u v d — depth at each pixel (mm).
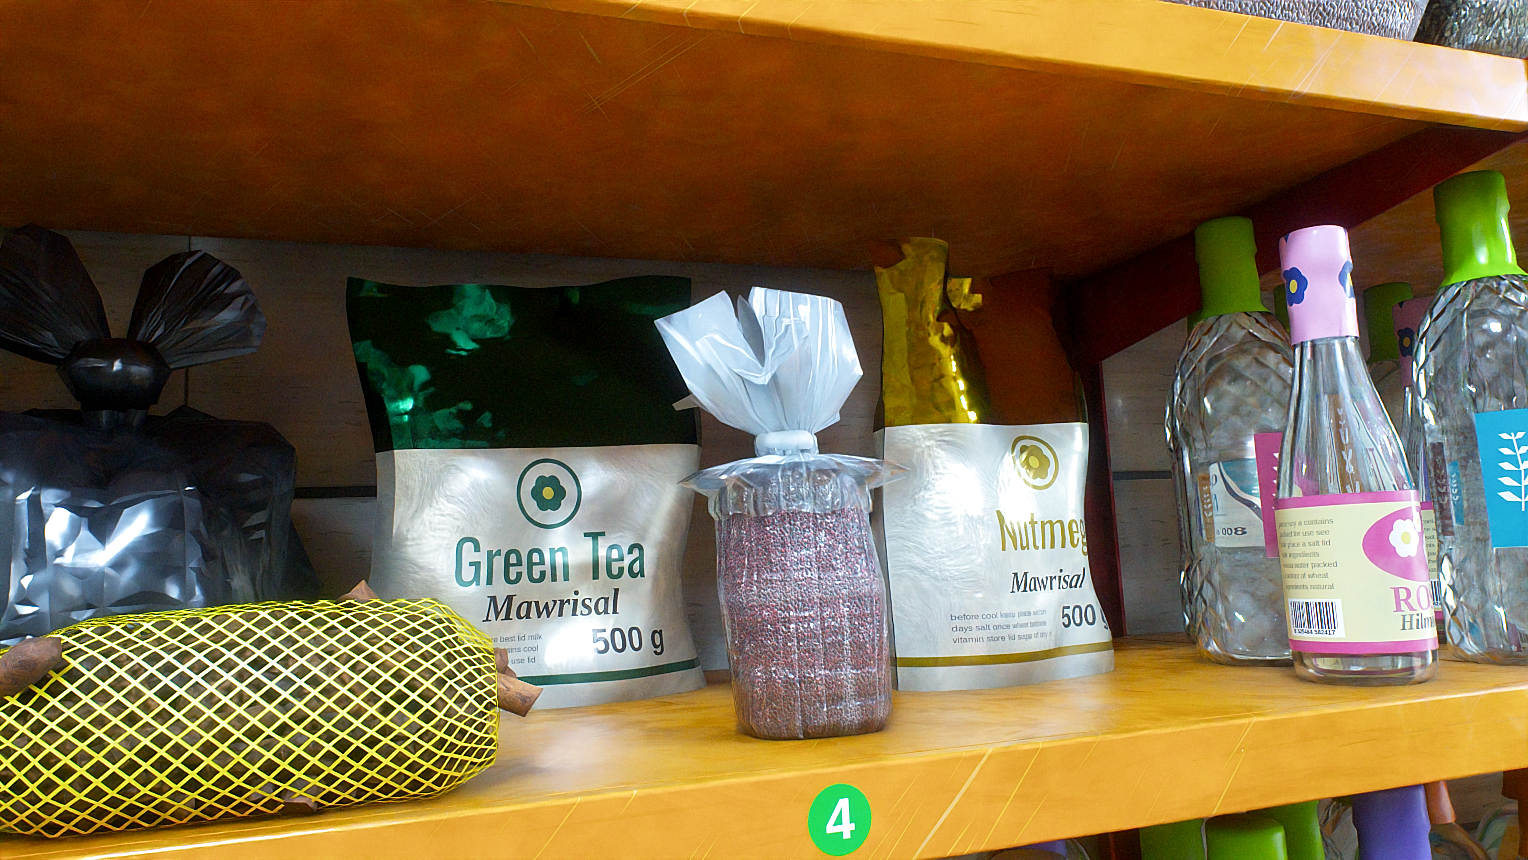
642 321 660
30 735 299
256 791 312
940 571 564
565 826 330
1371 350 839
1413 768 446
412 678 337
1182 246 774
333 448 698
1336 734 435
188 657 325
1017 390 615
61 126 507
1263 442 601
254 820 322
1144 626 887
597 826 333
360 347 575
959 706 496
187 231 661
